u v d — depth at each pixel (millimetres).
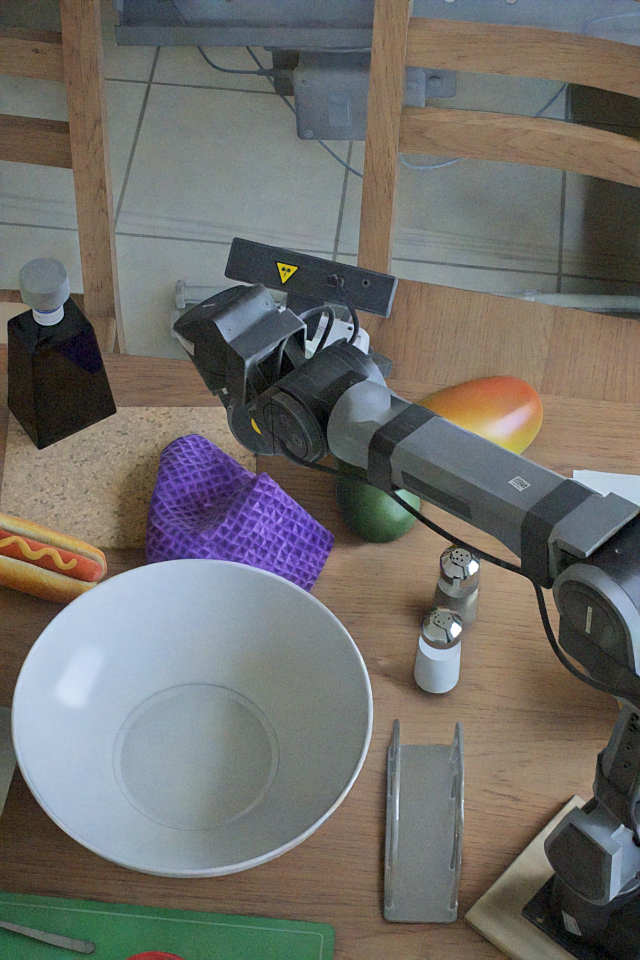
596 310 2750
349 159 2991
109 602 1538
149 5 2289
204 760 1523
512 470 1189
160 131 3019
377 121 2039
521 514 1160
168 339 2769
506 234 2904
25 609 1611
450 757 1529
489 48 1960
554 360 2167
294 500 1682
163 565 1538
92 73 1946
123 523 1660
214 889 1467
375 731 1550
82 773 1494
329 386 1283
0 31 1936
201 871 1383
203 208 2923
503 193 2955
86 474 1689
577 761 1538
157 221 2905
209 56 3124
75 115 1986
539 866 1472
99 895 1461
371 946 1442
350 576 1637
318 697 1527
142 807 1497
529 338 2185
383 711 1561
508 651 1597
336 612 1616
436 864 1479
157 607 1556
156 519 1640
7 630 1598
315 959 1429
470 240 2895
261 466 1703
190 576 1549
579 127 2029
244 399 1334
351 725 1491
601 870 1301
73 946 1428
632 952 1399
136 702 1545
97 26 1919
